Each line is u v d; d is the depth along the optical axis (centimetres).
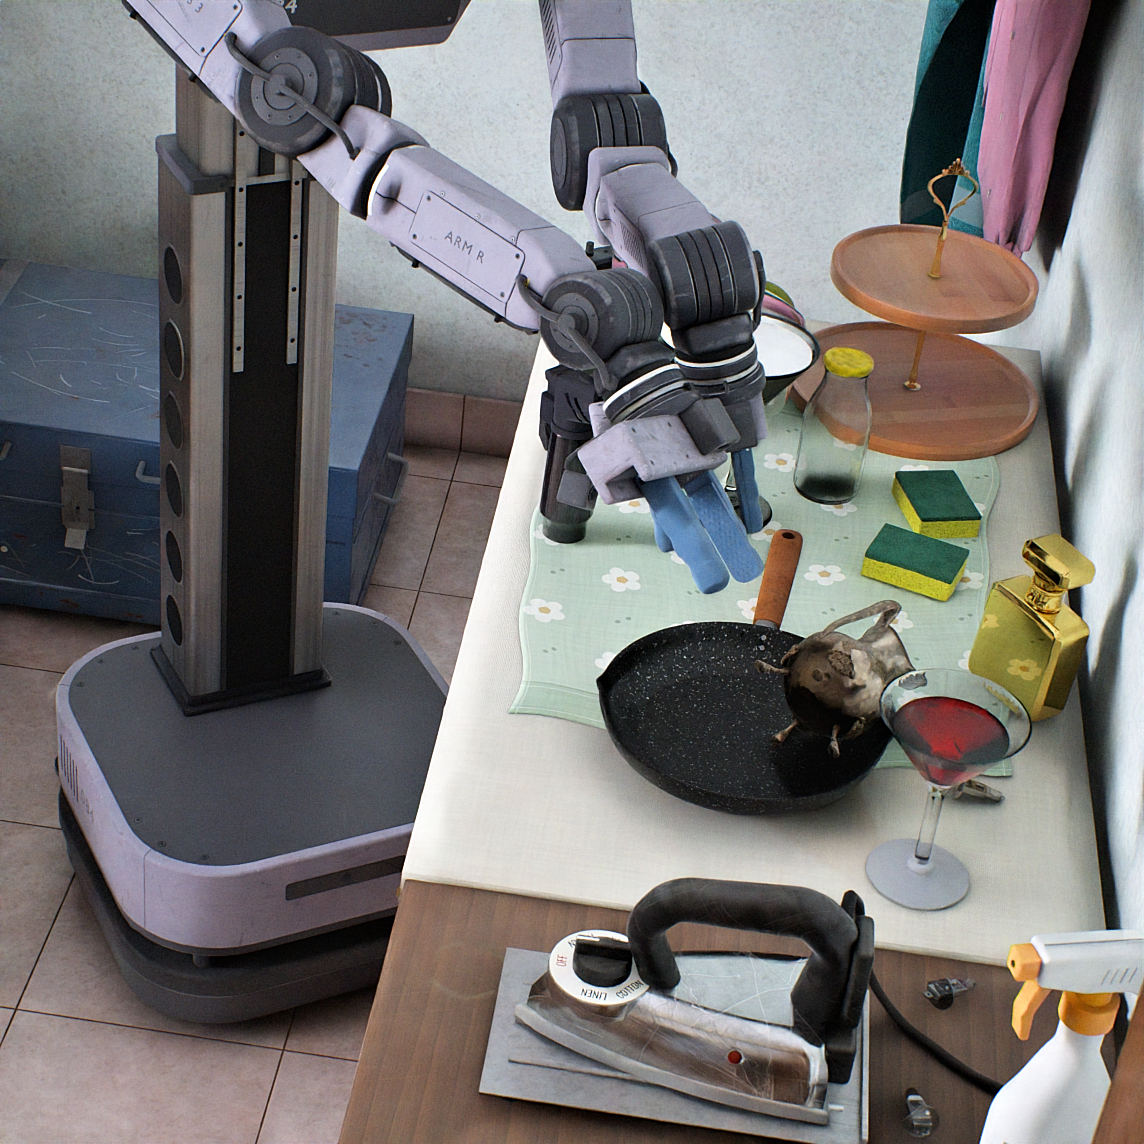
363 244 350.7
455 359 359.8
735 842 173.2
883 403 227.0
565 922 166.0
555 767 178.5
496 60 331.9
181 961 254.6
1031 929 168.1
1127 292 203.6
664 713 183.3
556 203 343.2
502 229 169.9
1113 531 194.5
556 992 150.6
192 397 243.7
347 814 254.3
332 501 304.5
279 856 247.9
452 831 171.4
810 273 344.6
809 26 323.7
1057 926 168.6
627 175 190.2
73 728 262.4
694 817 175.2
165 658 271.5
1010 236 244.8
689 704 184.5
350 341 328.9
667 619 195.7
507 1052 153.1
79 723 263.1
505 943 163.7
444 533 348.3
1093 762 189.1
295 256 239.2
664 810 175.5
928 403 227.8
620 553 203.2
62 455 305.3
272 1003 259.0
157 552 312.8
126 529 311.4
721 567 161.4
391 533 347.0
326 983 261.2
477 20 329.0
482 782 176.4
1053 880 172.8
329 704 270.0
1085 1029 138.0
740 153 335.4
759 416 178.4
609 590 198.4
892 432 222.5
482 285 171.7
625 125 197.6
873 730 181.4
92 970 267.6
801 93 329.3
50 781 294.1
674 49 327.9
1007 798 180.3
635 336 167.8
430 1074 153.0
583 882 168.4
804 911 145.7
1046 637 183.5
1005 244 245.0
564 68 201.7
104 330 325.3
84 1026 260.4
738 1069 148.9
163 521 262.3
